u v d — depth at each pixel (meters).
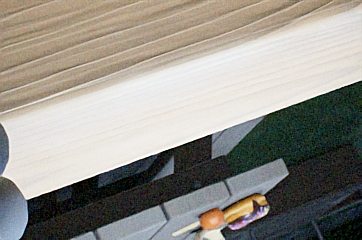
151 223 2.040
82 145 0.323
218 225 2.143
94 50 0.288
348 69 0.390
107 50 0.290
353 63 0.384
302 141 6.471
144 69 0.291
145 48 0.294
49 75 0.281
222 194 2.109
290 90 0.380
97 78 0.285
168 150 3.009
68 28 0.289
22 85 0.278
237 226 2.229
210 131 0.384
